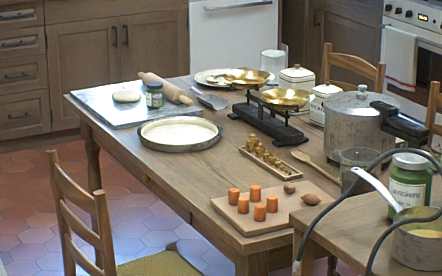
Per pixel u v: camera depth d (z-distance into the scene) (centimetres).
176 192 256.9
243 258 236.0
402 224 191.6
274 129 292.0
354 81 513.8
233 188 242.4
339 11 514.5
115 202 428.2
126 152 288.1
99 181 347.1
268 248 228.9
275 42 541.0
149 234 396.4
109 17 485.6
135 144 290.6
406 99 470.2
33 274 361.8
